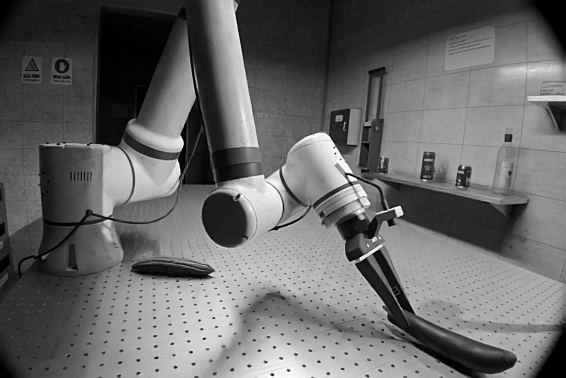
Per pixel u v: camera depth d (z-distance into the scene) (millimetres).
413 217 1757
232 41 455
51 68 1857
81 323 430
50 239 573
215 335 443
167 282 598
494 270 749
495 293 614
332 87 2601
